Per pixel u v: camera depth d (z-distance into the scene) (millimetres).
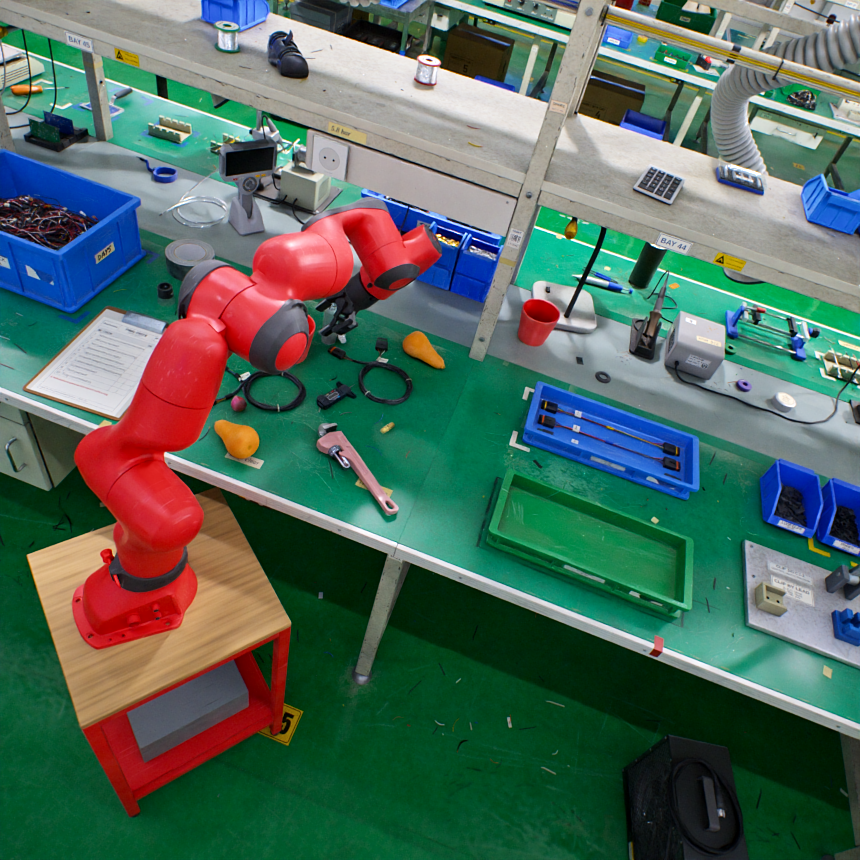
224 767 1691
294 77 1478
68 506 2107
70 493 2139
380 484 1396
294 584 2073
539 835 1724
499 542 1331
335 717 1826
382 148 1434
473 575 1287
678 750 1642
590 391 1736
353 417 1511
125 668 1189
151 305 1638
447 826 1697
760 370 1952
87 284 1584
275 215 2022
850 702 1257
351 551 2192
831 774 1987
